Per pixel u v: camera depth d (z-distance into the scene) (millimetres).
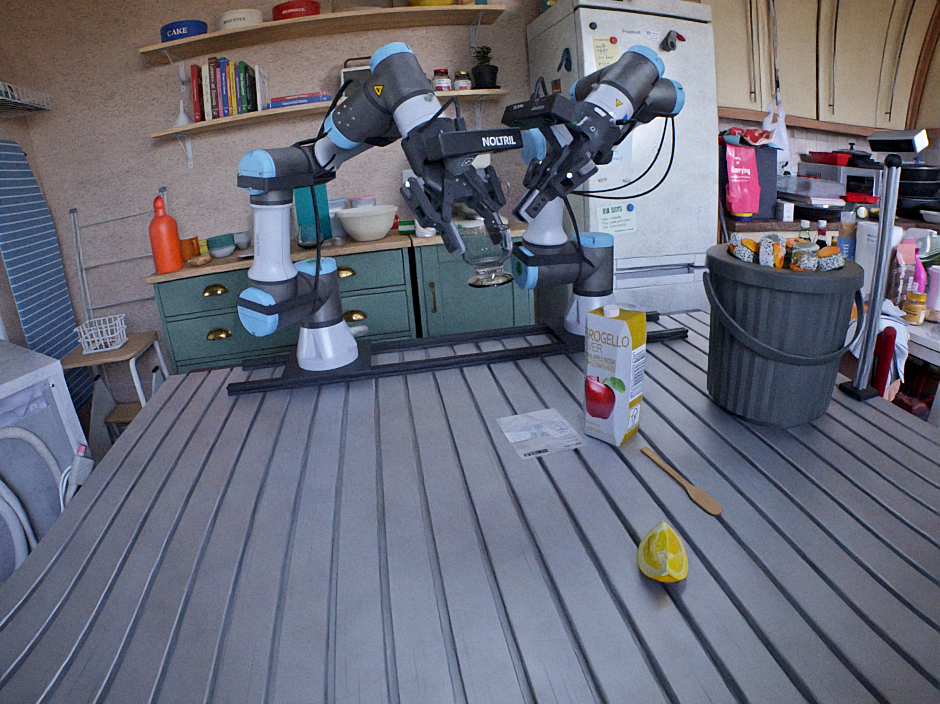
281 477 703
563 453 720
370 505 637
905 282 1193
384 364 1025
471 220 1929
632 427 723
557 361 1033
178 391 1010
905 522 481
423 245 1831
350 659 415
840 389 802
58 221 1915
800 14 1879
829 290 592
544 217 965
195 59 1821
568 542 549
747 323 682
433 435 794
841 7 1882
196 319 1790
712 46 1572
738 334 681
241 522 607
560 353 1062
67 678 367
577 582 491
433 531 585
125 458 764
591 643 416
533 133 878
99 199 1932
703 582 465
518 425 804
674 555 475
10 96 1396
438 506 628
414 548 558
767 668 353
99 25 1670
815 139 2449
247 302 858
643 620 433
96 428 1844
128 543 556
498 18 2000
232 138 1981
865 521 493
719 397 769
